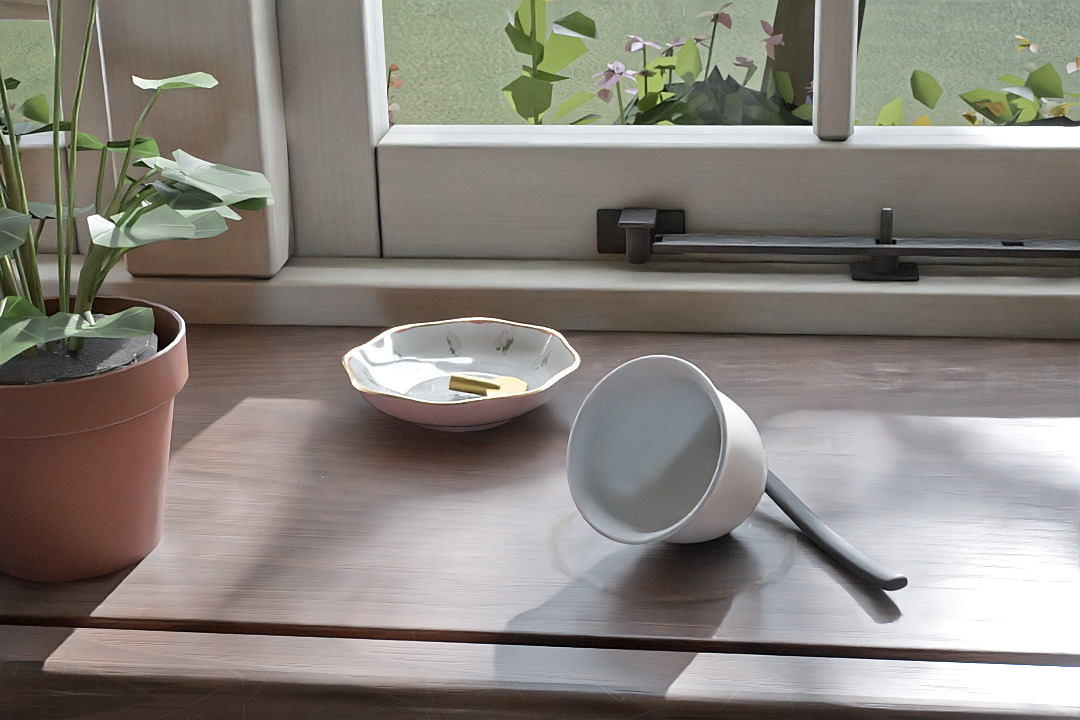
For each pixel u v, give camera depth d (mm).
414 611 661
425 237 969
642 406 708
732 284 915
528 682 614
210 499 753
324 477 770
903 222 934
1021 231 928
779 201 938
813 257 946
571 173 947
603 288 920
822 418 813
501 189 955
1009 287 899
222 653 637
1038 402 823
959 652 626
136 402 665
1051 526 709
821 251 914
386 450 794
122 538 692
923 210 930
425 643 639
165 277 951
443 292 930
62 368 666
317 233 976
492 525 724
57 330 634
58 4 632
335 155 959
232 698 623
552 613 657
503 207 958
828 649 631
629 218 928
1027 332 899
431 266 955
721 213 944
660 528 703
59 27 636
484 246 967
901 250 909
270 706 621
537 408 833
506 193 955
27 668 635
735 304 913
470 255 970
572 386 856
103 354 677
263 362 896
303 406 843
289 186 961
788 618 648
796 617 649
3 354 605
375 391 792
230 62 902
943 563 683
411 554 702
